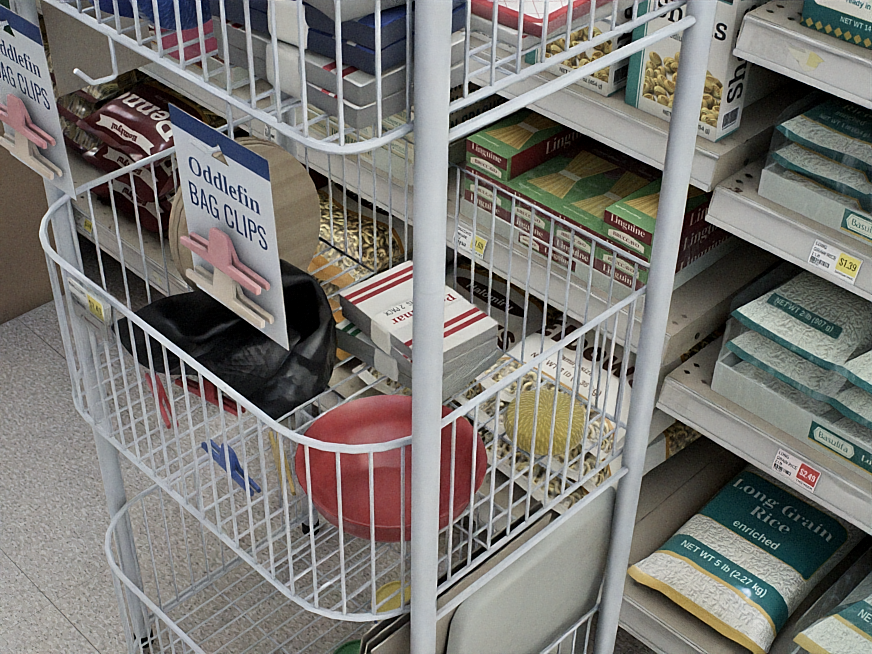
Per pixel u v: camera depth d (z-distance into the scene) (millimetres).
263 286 889
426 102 789
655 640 1574
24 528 1866
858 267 1317
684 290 1585
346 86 798
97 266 2398
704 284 1596
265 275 893
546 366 1644
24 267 2231
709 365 1564
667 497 1733
